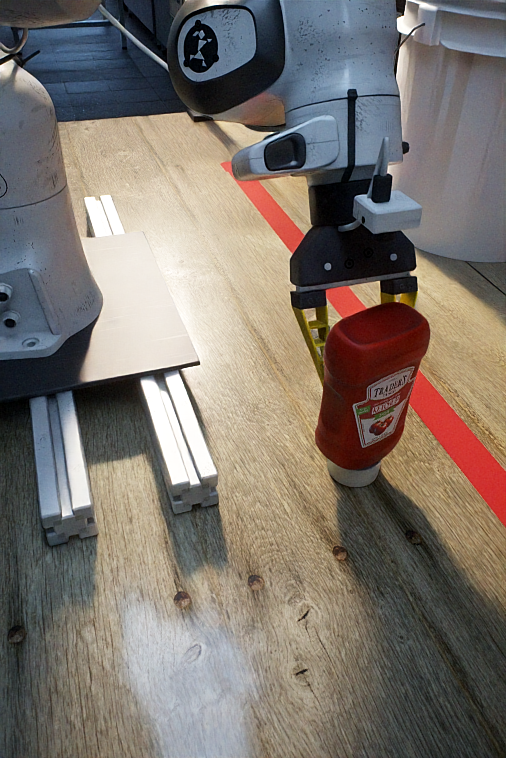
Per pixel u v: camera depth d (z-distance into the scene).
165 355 0.610
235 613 0.451
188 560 0.484
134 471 0.553
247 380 0.655
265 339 0.712
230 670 0.419
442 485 0.550
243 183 1.056
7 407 0.613
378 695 0.409
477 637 0.442
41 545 0.491
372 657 0.429
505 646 0.437
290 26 0.425
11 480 0.542
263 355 0.689
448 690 0.413
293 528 0.510
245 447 0.579
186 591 0.464
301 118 0.441
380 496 0.538
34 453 0.515
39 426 0.538
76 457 0.511
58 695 0.404
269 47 0.427
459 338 0.723
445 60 0.731
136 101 4.109
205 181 1.059
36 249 0.570
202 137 1.228
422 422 0.612
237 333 0.720
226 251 0.871
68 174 1.068
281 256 0.863
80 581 0.468
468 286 0.814
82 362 0.598
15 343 0.603
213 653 0.428
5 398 0.556
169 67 0.479
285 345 0.704
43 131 0.526
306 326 0.489
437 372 0.673
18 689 0.406
